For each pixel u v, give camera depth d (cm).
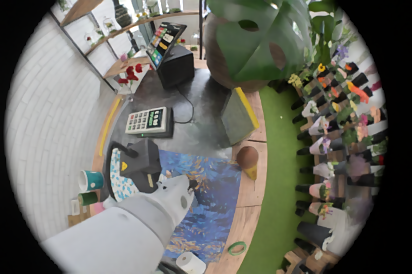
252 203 23.6
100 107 79.4
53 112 23.2
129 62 69.9
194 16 99.4
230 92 37.2
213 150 30.0
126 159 12.1
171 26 17.8
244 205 23.7
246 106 17.2
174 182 14.7
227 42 7.1
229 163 28.3
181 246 18.7
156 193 11.0
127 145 31.0
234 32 6.2
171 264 14.7
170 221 8.4
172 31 17.7
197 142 30.9
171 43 18.5
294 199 85.4
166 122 29.8
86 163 62.5
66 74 26.0
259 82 25.5
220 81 33.5
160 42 21.9
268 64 7.4
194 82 39.4
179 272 12.8
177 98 36.7
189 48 69.6
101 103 79.7
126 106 37.1
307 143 113.8
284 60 15.5
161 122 28.1
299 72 111.8
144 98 37.8
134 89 39.6
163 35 20.7
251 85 27.8
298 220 67.5
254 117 16.4
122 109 36.6
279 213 81.7
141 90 39.6
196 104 35.5
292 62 6.2
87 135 65.4
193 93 37.3
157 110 29.8
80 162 54.4
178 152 30.1
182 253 17.2
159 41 22.2
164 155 29.7
